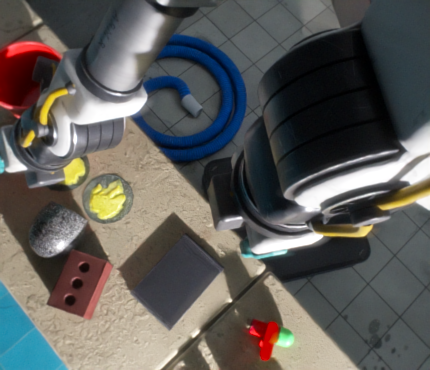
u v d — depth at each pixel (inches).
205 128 63.34
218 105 64.70
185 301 22.97
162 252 24.08
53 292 21.07
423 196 5.93
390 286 58.52
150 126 62.66
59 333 22.33
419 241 60.89
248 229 11.29
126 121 26.34
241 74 66.72
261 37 69.18
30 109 15.57
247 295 23.81
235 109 63.28
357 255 49.40
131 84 12.84
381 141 5.84
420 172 6.37
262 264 24.41
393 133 5.89
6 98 23.99
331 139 6.04
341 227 8.17
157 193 25.11
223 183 10.71
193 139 60.76
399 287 58.59
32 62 24.42
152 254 24.00
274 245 10.71
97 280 21.39
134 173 25.36
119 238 24.11
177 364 22.40
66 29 59.81
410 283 58.90
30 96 25.95
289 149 6.57
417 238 61.00
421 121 5.22
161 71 65.63
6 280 22.90
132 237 24.19
